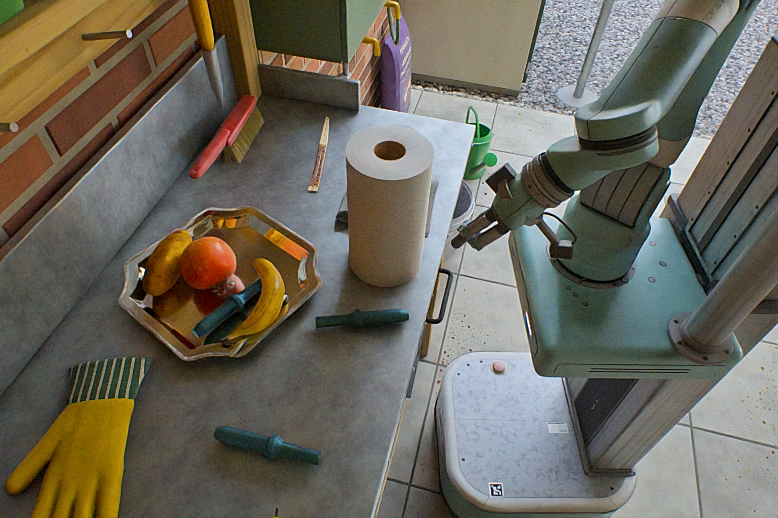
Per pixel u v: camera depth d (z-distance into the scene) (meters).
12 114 0.663
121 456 0.673
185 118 1.030
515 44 2.672
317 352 0.801
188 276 0.821
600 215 0.813
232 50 1.128
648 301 0.847
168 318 0.832
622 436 1.169
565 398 1.453
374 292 0.878
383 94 2.566
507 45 2.686
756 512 1.512
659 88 0.524
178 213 0.984
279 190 1.033
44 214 0.750
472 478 1.306
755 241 0.651
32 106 0.689
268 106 1.216
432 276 0.904
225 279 0.852
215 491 0.667
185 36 1.029
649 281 0.874
